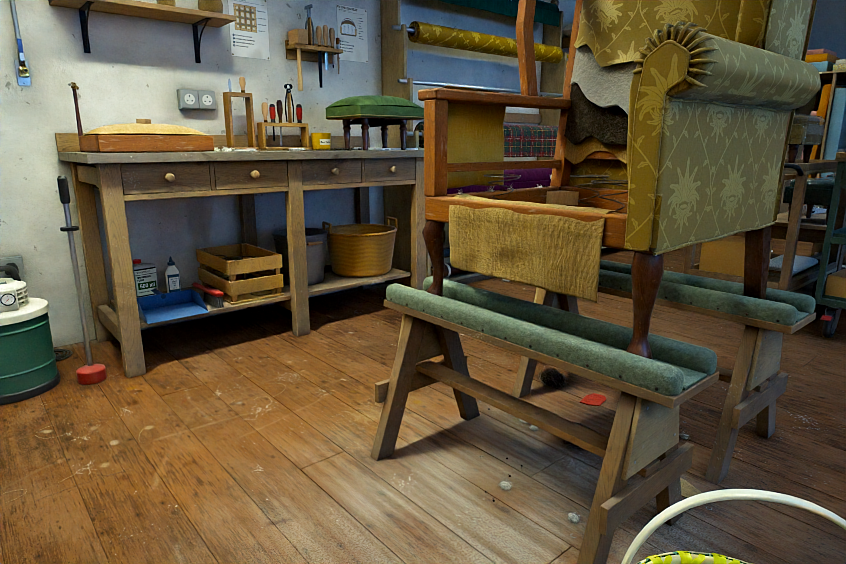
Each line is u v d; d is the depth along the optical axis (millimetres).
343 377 2229
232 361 2394
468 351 2508
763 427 1752
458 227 1491
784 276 2752
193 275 2916
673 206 1096
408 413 1929
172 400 2030
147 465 1617
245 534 1330
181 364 2365
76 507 1430
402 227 3517
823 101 5343
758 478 1550
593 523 1129
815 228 3431
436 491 1494
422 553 1267
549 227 1263
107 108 2528
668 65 992
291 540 1310
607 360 1122
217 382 2183
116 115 2556
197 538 1317
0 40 2244
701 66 960
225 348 2548
